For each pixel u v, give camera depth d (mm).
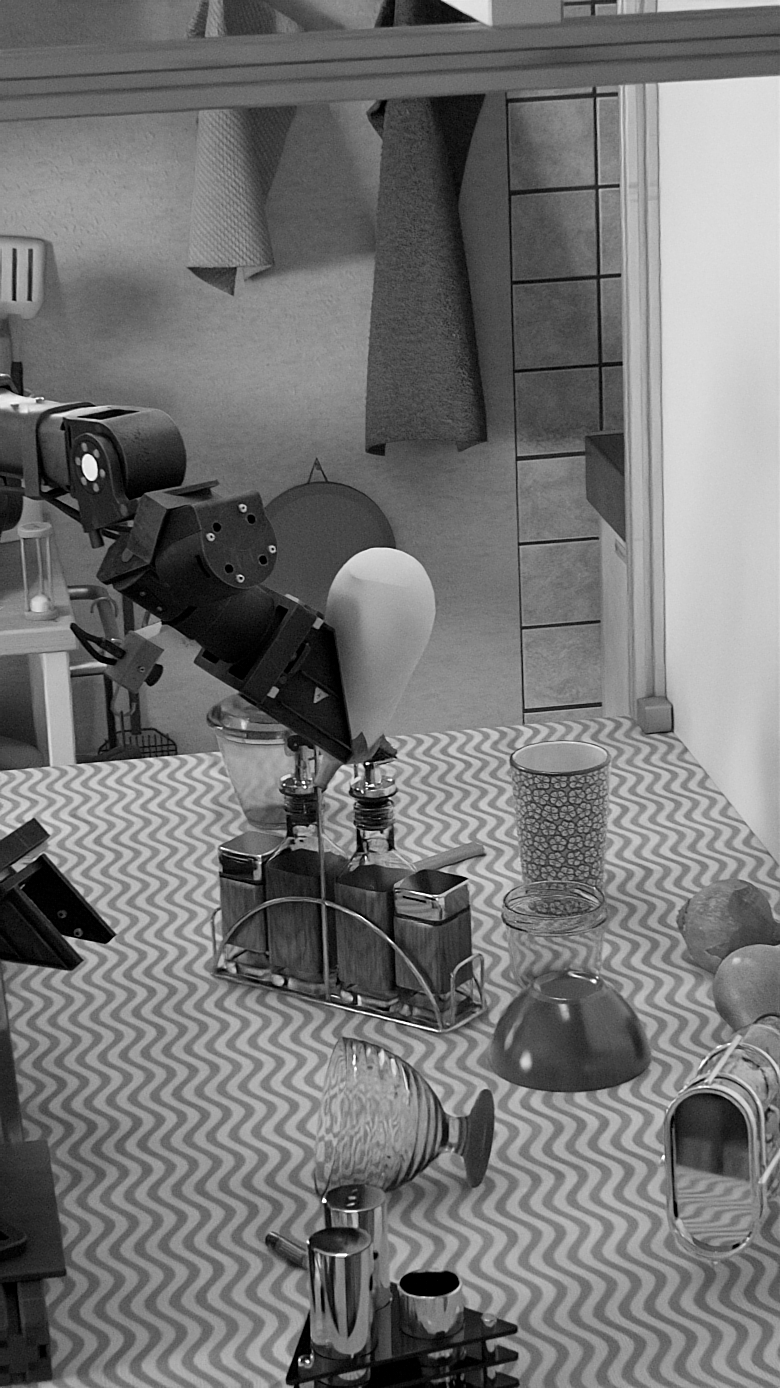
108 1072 2394
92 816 2921
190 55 1504
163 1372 1974
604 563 3666
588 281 3646
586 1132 2268
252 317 3596
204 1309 2047
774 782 2733
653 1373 1951
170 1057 2415
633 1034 2355
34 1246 2037
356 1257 1880
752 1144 2025
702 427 2873
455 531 3707
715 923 2483
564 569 3742
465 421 3535
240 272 3580
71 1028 2473
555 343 3660
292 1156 2249
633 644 3086
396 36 1517
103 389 3594
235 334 3599
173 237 3556
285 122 3531
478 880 2735
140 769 3038
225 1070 2389
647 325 2998
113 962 2594
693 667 2984
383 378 3565
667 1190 2047
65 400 3591
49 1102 2348
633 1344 1985
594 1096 2323
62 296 3556
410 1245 2118
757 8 1561
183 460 2218
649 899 2679
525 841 2640
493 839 2826
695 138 2811
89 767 3049
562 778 2602
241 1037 2445
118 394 3598
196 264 3477
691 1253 2050
